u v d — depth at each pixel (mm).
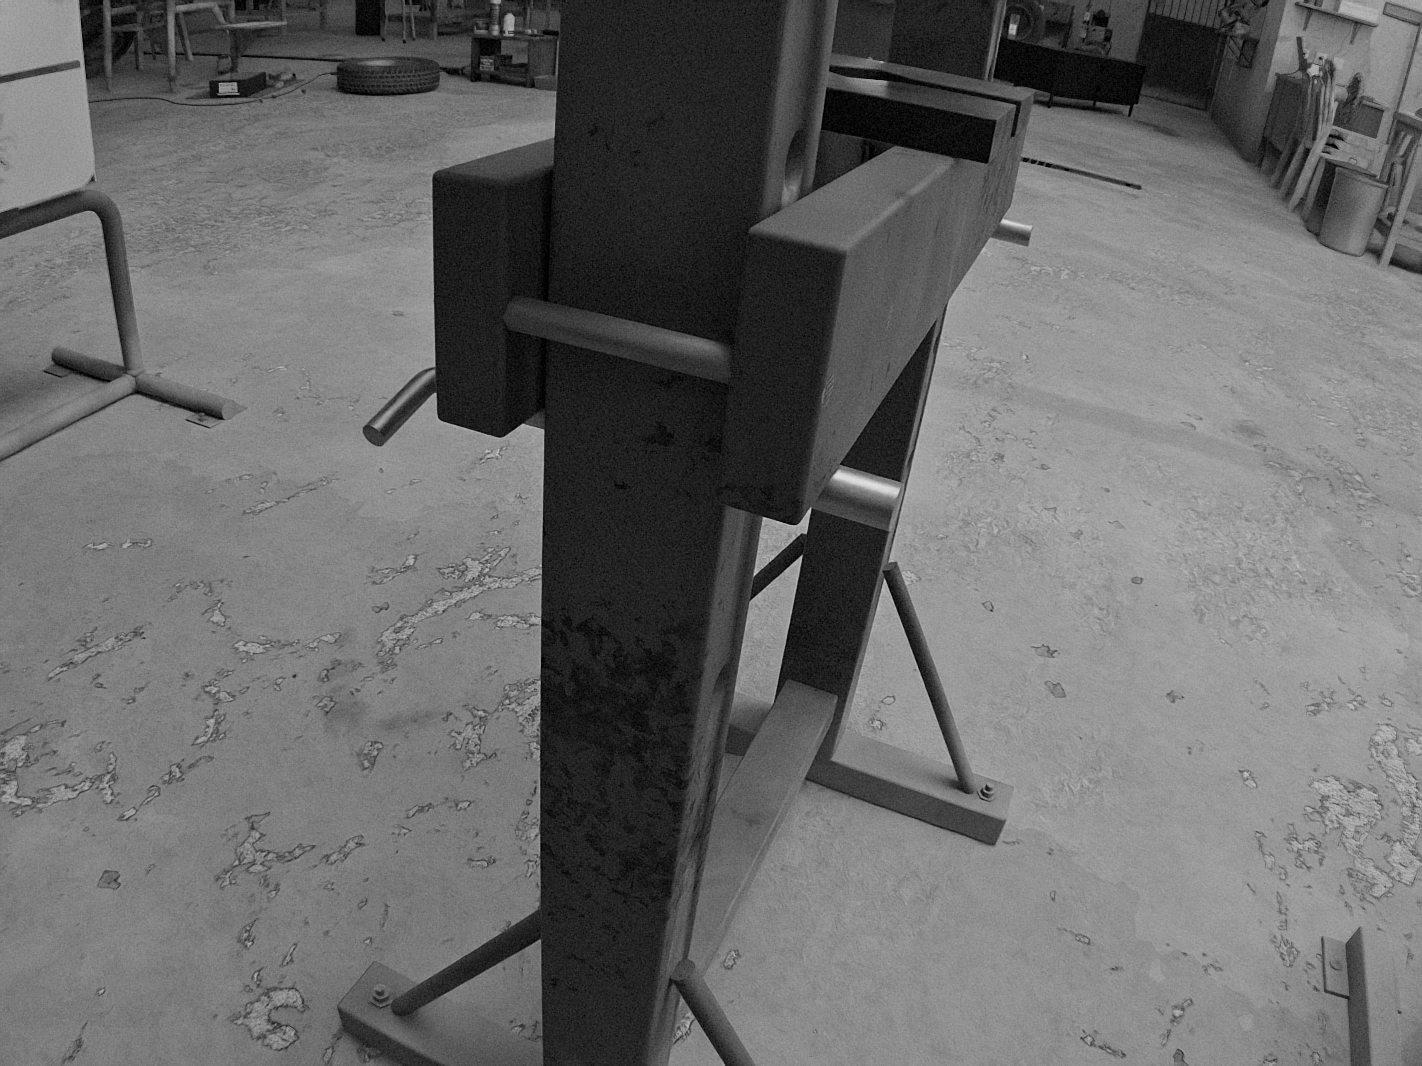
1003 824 1057
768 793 940
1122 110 8595
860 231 303
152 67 6299
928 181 390
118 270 1711
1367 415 2378
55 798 1003
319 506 1555
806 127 331
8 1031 763
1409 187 3986
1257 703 1318
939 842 1078
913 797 1092
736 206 317
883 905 1001
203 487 1576
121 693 1156
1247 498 1867
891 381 440
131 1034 787
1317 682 1368
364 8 7988
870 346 366
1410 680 1386
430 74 5169
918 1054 853
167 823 999
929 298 482
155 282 2400
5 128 1347
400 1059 802
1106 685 1333
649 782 472
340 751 1121
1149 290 3090
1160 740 1242
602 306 357
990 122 428
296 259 2591
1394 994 854
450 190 331
